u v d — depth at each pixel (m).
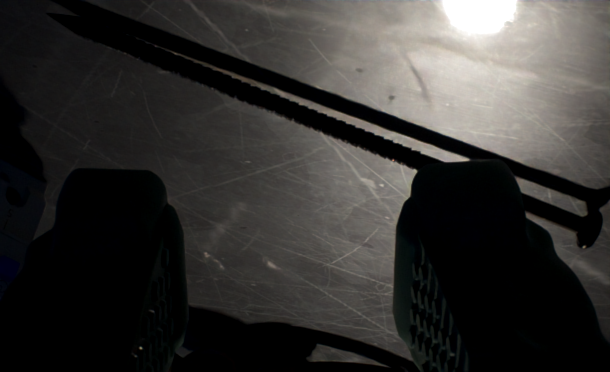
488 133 0.239
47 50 0.255
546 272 0.178
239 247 0.323
